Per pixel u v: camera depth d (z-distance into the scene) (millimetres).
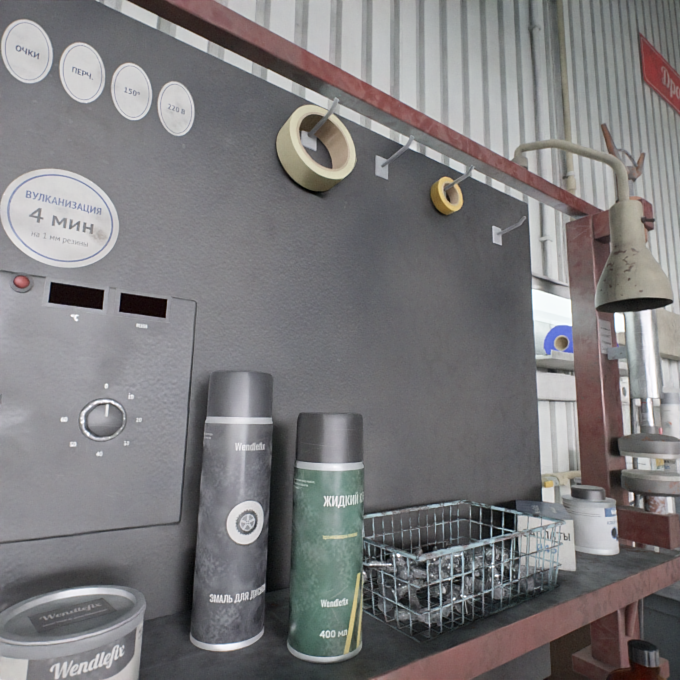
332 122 601
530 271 898
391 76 1280
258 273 555
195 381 496
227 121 556
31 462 386
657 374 895
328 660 368
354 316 632
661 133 2412
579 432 989
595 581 568
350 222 648
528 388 847
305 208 607
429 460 681
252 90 581
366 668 363
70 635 262
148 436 441
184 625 429
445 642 407
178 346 468
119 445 426
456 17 1467
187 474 479
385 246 682
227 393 421
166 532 461
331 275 618
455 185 761
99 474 414
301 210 603
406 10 1326
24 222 422
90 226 454
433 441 690
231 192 547
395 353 668
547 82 1792
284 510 537
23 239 420
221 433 414
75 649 259
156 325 458
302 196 606
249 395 424
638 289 733
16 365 388
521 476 804
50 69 451
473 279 793
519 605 491
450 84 1406
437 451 693
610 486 929
